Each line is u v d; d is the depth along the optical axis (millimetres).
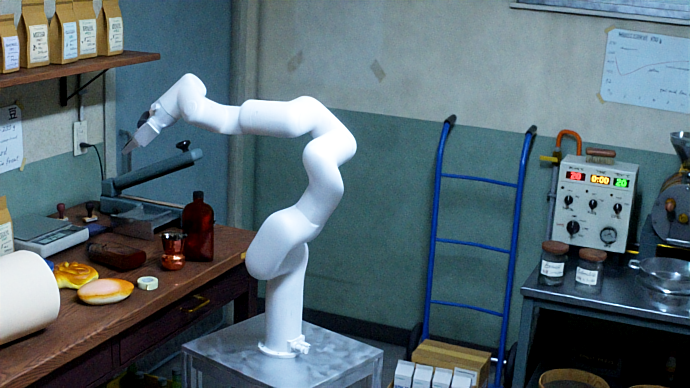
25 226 2740
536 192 3871
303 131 2151
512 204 3927
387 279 4260
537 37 3712
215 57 3967
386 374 4011
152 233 2841
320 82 4162
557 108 3749
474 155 3946
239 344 2376
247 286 2956
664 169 3624
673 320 3035
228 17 4010
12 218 2895
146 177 3003
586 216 3441
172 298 2475
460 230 4054
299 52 4169
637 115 3620
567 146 3769
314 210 2164
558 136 3735
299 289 2294
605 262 3539
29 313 2031
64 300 2347
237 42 4060
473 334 4148
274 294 2282
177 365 3983
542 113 3780
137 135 2282
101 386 3348
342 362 2305
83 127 3148
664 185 3527
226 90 4102
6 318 1976
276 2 4155
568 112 3734
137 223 2841
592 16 3599
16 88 2817
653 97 3571
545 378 3569
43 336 2125
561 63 3697
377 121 4093
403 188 4119
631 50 3563
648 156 3639
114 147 3334
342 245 4314
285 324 2300
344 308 4392
